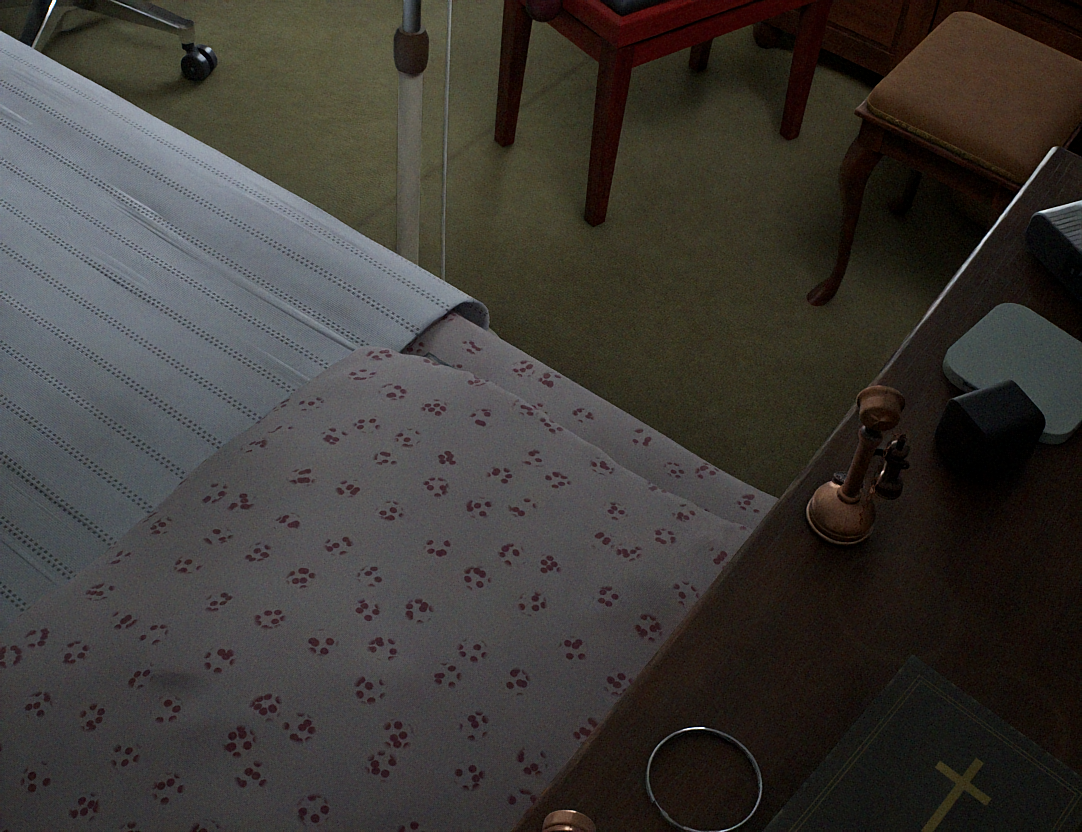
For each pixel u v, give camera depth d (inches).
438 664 42.14
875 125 83.73
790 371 90.05
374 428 49.94
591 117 107.45
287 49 110.49
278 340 57.12
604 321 91.73
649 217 99.60
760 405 87.71
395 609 43.30
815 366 90.58
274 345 56.93
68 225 61.11
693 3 89.08
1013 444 29.68
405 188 74.67
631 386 87.86
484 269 94.21
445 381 52.02
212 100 104.95
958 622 27.60
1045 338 33.16
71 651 42.36
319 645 41.78
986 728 24.00
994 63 85.41
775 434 86.11
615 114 91.49
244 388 55.05
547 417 51.00
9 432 52.49
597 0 87.46
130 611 43.35
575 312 92.08
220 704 40.10
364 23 114.02
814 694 26.17
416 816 38.77
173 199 62.45
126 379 54.76
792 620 27.31
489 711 41.26
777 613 27.39
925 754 23.56
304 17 113.96
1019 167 79.14
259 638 41.77
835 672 26.55
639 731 25.32
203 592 43.56
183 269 59.73
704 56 112.15
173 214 61.90
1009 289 34.90
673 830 24.01
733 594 27.62
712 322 92.59
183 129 102.17
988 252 35.85
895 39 108.01
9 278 58.43
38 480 50.93
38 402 53.63
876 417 26.49
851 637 27.14
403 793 39.13
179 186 62.94
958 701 24.35
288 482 47.31
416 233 77.31
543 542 46.18
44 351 55.56
